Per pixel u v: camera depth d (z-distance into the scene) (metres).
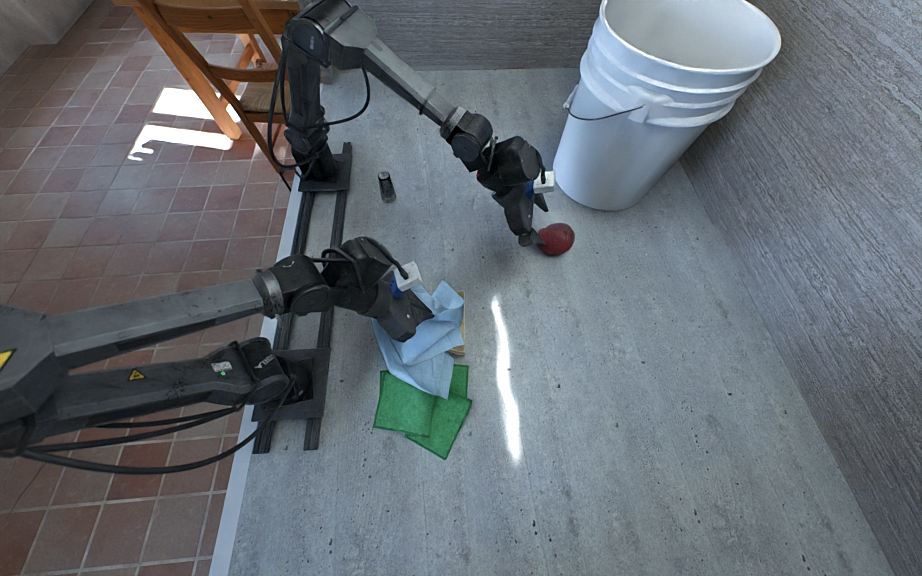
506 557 0.514
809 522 0.540
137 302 0.298
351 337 0.672
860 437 0.545
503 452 0.580
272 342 0.668
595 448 0.585
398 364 0.624
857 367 0.545
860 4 0.519
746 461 0.579
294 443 0.582
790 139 0.630
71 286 1.605
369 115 0.987
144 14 1.469
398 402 0.608
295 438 0.586
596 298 0.720
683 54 0.705
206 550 1.149
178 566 1.129
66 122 2.139
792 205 0.632
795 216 0.628
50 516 1.187
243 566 0.504
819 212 0.588
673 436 0.596
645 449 0.586
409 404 0.599
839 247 0.561
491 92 1.046
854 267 0.542
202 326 0.325
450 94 1.038
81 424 0.315
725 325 0.696
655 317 0.702
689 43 0.687
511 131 0.963
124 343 0.282
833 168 0.564
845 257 0.553
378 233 0.791
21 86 2.301
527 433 0.595
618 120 0.619
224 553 0.513
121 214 1.808
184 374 0.393
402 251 0.768
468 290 0.725
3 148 2.026
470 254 0.767
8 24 2.407
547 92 1.050
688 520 0.539
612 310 0.708
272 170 1.973
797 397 0.631
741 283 0.743
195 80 1.740
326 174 0.817
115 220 1.788
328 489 0.551
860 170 0.528
